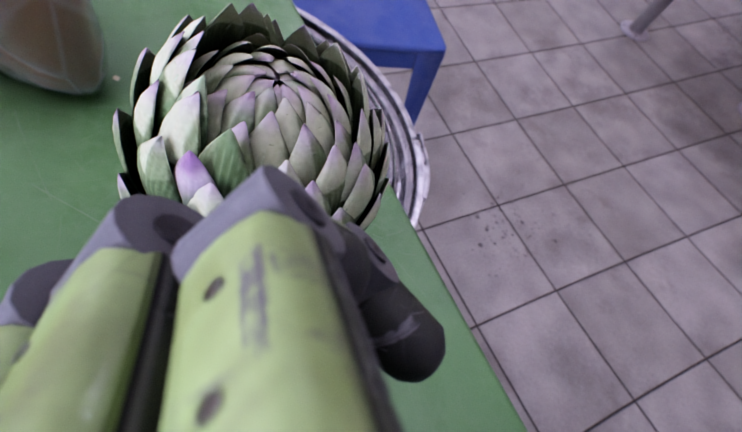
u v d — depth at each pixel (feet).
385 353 0.214
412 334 0.214
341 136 0.504
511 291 4.008
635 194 5.171
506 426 0.811
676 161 5.677
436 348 0.219
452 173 4.546
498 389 0.841
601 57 6.445
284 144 0.476
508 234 4.344
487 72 5.581
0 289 0.698
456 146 4.766
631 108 6.014
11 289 0.204
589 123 5.624
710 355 4.286
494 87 5.472
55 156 0.820
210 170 0.447
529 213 4.570
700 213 5.289
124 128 0.555
